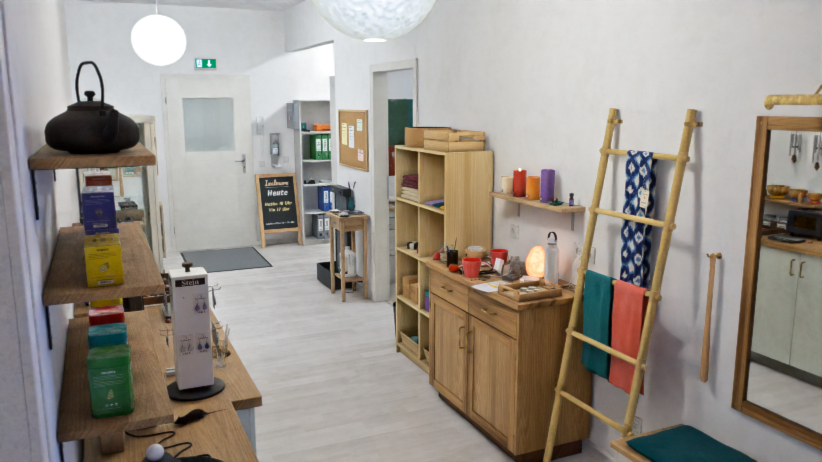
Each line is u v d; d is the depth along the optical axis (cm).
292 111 867.4
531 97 395.4
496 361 360.2
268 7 839.4
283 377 472.1
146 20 603.7
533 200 382.4
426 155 458.5
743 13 264.0
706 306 286.8
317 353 517.0
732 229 276.4
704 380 290.9
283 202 897.6
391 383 461.7
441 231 472.7
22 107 117.8
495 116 432.4
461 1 459.9
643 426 332.2
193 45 835.4
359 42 637.6
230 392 228.2
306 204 923.8
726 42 272.1
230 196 880.3
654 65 307.6
